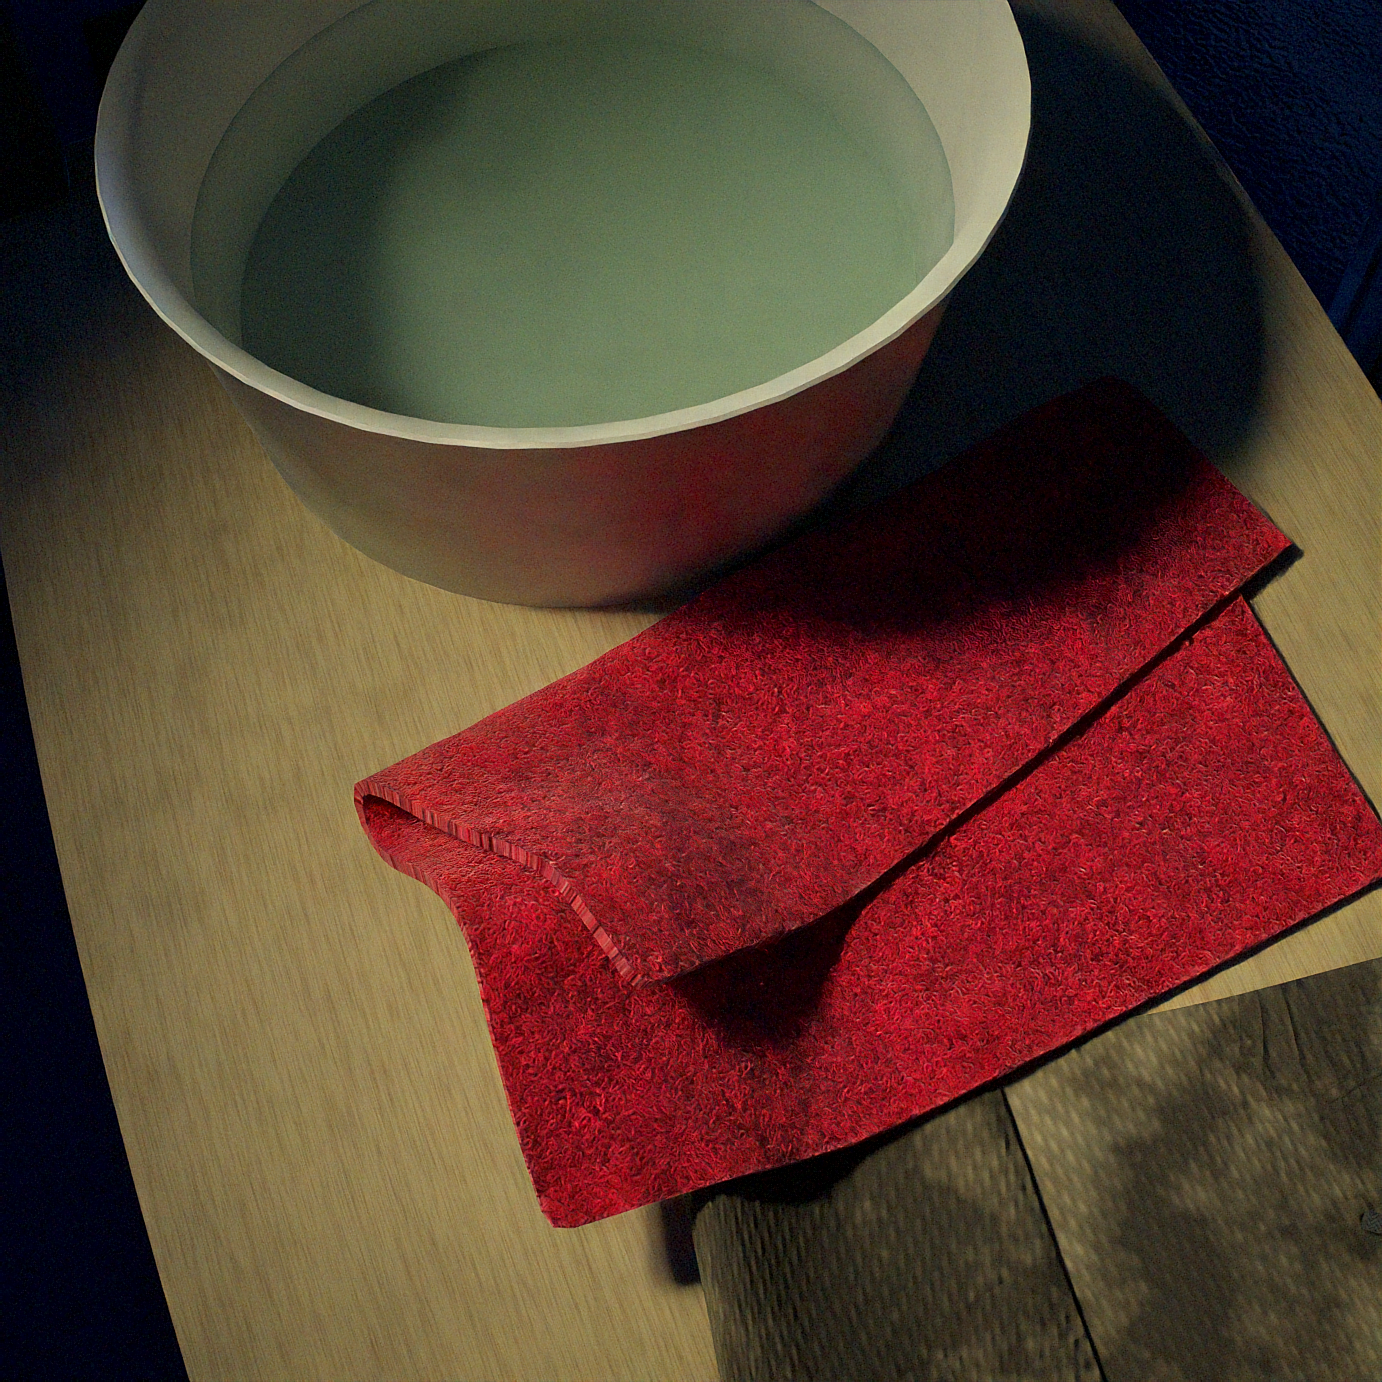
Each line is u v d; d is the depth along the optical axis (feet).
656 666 1.681
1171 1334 1.459
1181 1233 1.498
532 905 1.434
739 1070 1.476
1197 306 1.946
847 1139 1.501
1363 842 1.651
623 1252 1.495
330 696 1.724
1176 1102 1.551
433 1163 1.527
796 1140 1.475
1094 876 1.635
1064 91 2.092
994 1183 1.512
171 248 1.647
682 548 1.677
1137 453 1.808
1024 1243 1.488
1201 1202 1.510
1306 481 1.845
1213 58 5.505
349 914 1.627
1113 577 1.757
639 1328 1.466
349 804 1.675
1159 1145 1.534
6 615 3.715
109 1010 1.581
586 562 1.663
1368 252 3.338
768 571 1.737
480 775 1.548
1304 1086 1.556
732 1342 1.371
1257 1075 1.561
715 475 1.551
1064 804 1.667
